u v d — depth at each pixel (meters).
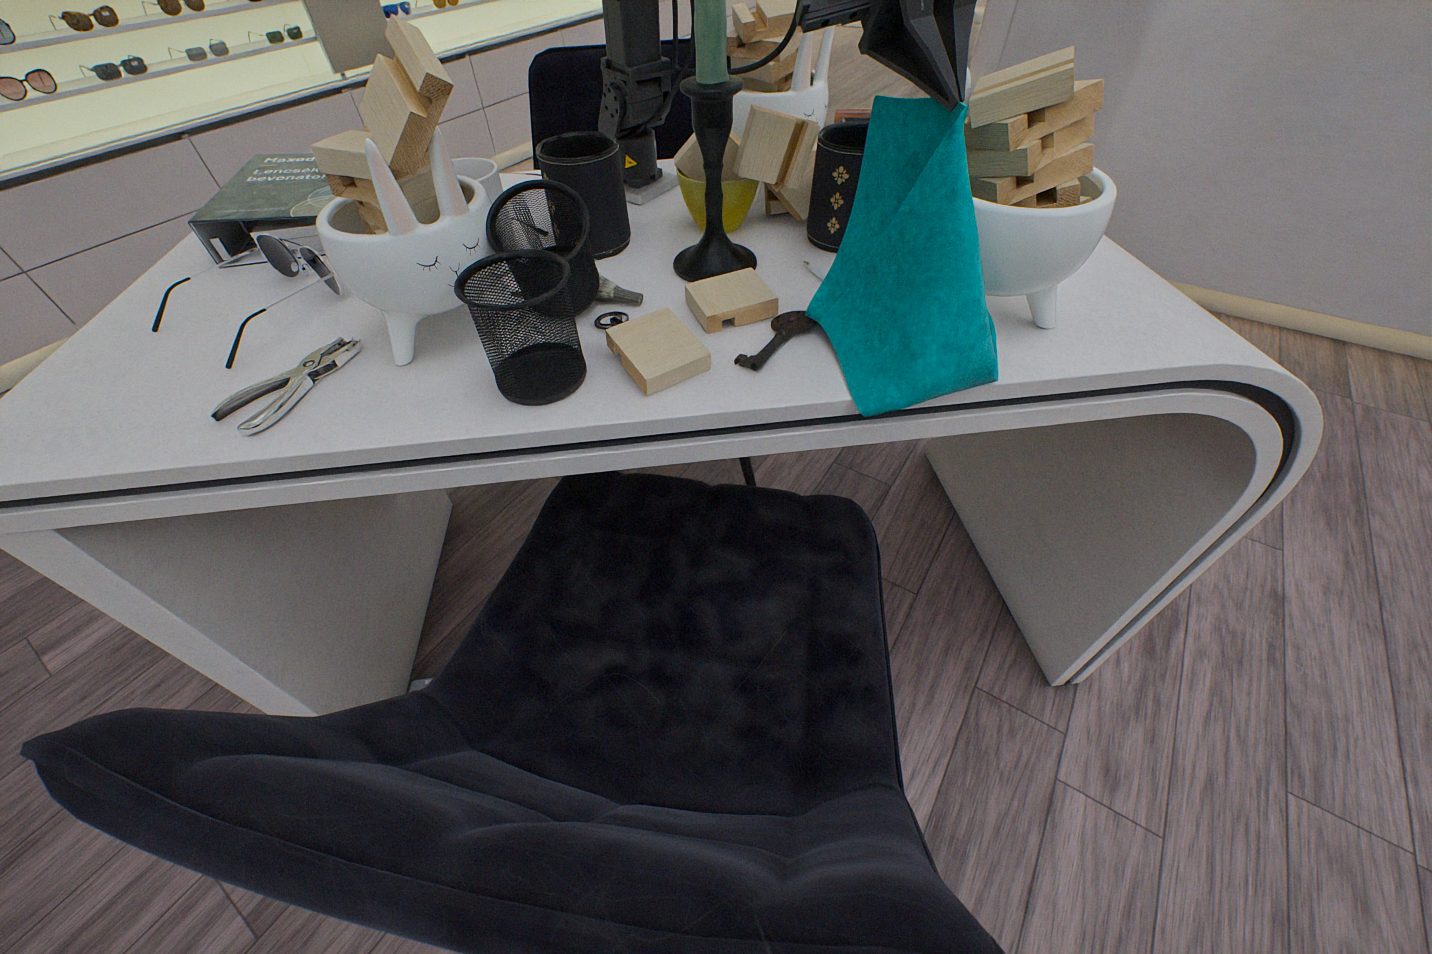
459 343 0.560
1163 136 1.594
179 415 0.502
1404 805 0.890
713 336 0.550
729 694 0.611
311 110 2.146
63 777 0.210
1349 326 1.666
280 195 0.709
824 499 0.770
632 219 0.740
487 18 2.790
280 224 0.695
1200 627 1.103
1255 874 0.839
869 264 0.474
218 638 0.665
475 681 0.596
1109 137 1.660
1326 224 1.521
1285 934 0.793
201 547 0.655
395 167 0.419
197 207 1.981
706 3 0.467
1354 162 1.427
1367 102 1.358
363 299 0.491
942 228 0.411
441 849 0.199
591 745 0.565
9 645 1.190
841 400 0.478
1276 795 0.907
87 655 1.167
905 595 1.179
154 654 1.162
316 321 0.601
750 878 0.201
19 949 0.843
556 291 0.425
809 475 1.418
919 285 0.434
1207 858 0.855
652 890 0.187
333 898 0.190
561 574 0.712
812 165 0.679
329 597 0.880
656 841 0.238
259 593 0.736
